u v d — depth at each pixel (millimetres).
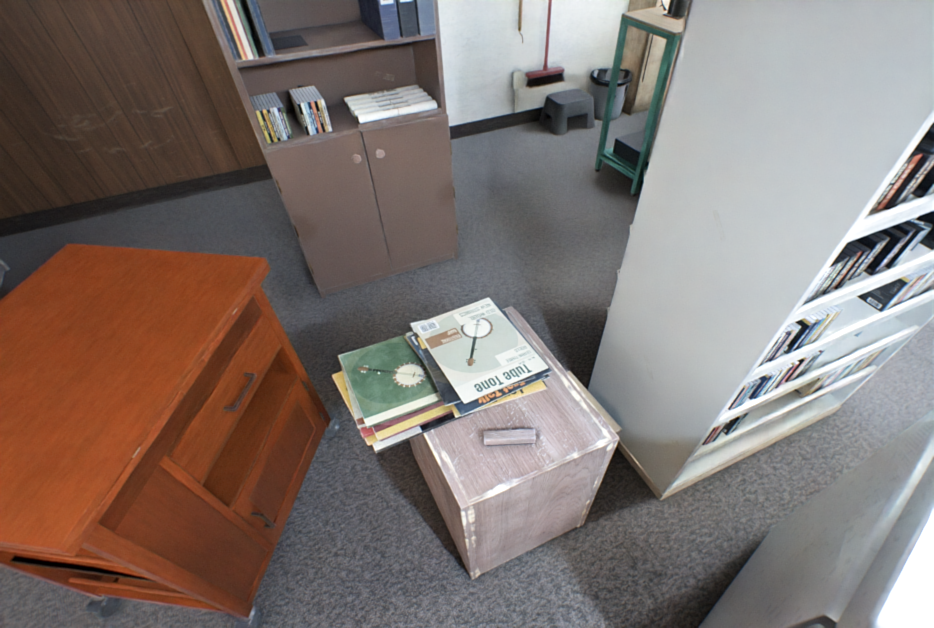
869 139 695
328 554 1537
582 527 1588
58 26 2222
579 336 2163
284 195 1878
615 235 2671
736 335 1063
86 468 810
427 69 1901
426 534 1577
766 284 944
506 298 2335
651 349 1370
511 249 2594
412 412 1112
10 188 2577
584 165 3198
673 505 1636
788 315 925
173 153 2787
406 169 2021
